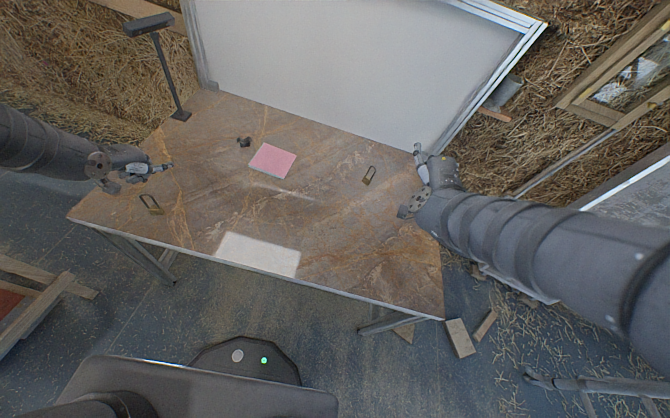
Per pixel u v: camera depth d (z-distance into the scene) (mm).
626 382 1194
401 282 821
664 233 132
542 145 1242
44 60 1529
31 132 281
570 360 1666
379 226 932
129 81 1500
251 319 1341
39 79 1702
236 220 803
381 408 1257
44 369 1046
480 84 924
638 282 128
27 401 985
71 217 686
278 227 826
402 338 1479
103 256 1338
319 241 833
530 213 202
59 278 1050
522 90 1144
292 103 1147
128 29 674
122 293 1265
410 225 972
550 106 1101
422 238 950
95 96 1722
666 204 1101
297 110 1172
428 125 1103
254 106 1153
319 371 1282
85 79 1616
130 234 702
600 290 141
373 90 1022
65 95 1763
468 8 727
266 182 919
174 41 1188
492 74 863
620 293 132
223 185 866
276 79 1065
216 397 387
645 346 121
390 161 1168
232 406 386
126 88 1597
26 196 1415
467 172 1493
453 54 862
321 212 903
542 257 174
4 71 1671
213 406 380
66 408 292
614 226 152
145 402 360
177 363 1162
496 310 1746
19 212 1360
